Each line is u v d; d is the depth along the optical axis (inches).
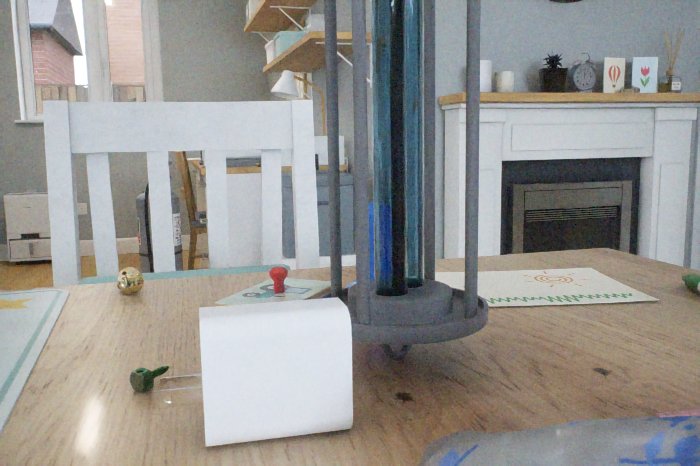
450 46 94.43
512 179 96.77
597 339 13.73
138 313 16.41
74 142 38.36
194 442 9.37
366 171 10.88
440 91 94.96
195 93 195.60
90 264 179.66
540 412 10.18
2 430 9.78
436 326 10.99
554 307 16.32
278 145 41.25
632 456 5.08
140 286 18.70
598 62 101.28
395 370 12.11
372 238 16.02
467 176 11.42
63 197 37.88
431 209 13.45
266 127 41.00
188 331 14.80
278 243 41.83
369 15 97.99
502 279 19.44
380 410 10.35
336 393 9.31
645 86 98.15
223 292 18.51
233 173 107.21
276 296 16.63
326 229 94.99
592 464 5.31
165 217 40.19
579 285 18.50
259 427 9.11
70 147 38.07
